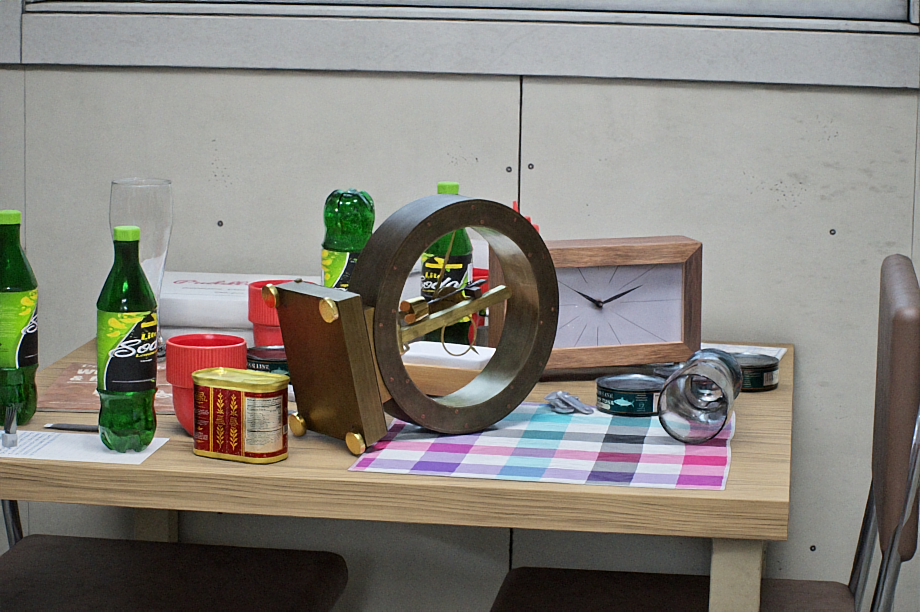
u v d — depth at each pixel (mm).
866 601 3327
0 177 3403
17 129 3389
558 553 3376
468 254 2991
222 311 3114
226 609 2899
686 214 3280
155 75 3350
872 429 3290
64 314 3420
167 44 3328
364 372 2556
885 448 2629
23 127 3387
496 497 2446
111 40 3338
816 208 3255
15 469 2512
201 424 2547
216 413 2536
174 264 3387
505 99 3289
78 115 3373
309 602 2960
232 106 3342
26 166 3395
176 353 2622
